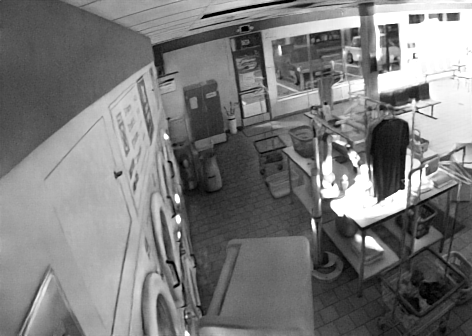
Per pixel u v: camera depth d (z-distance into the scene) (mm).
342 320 3053
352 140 3567
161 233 1754
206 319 1777
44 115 568
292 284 1873
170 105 6073
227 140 9077
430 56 10582
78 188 731
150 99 2995
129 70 1855
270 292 1859
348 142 3254
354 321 2998
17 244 408
